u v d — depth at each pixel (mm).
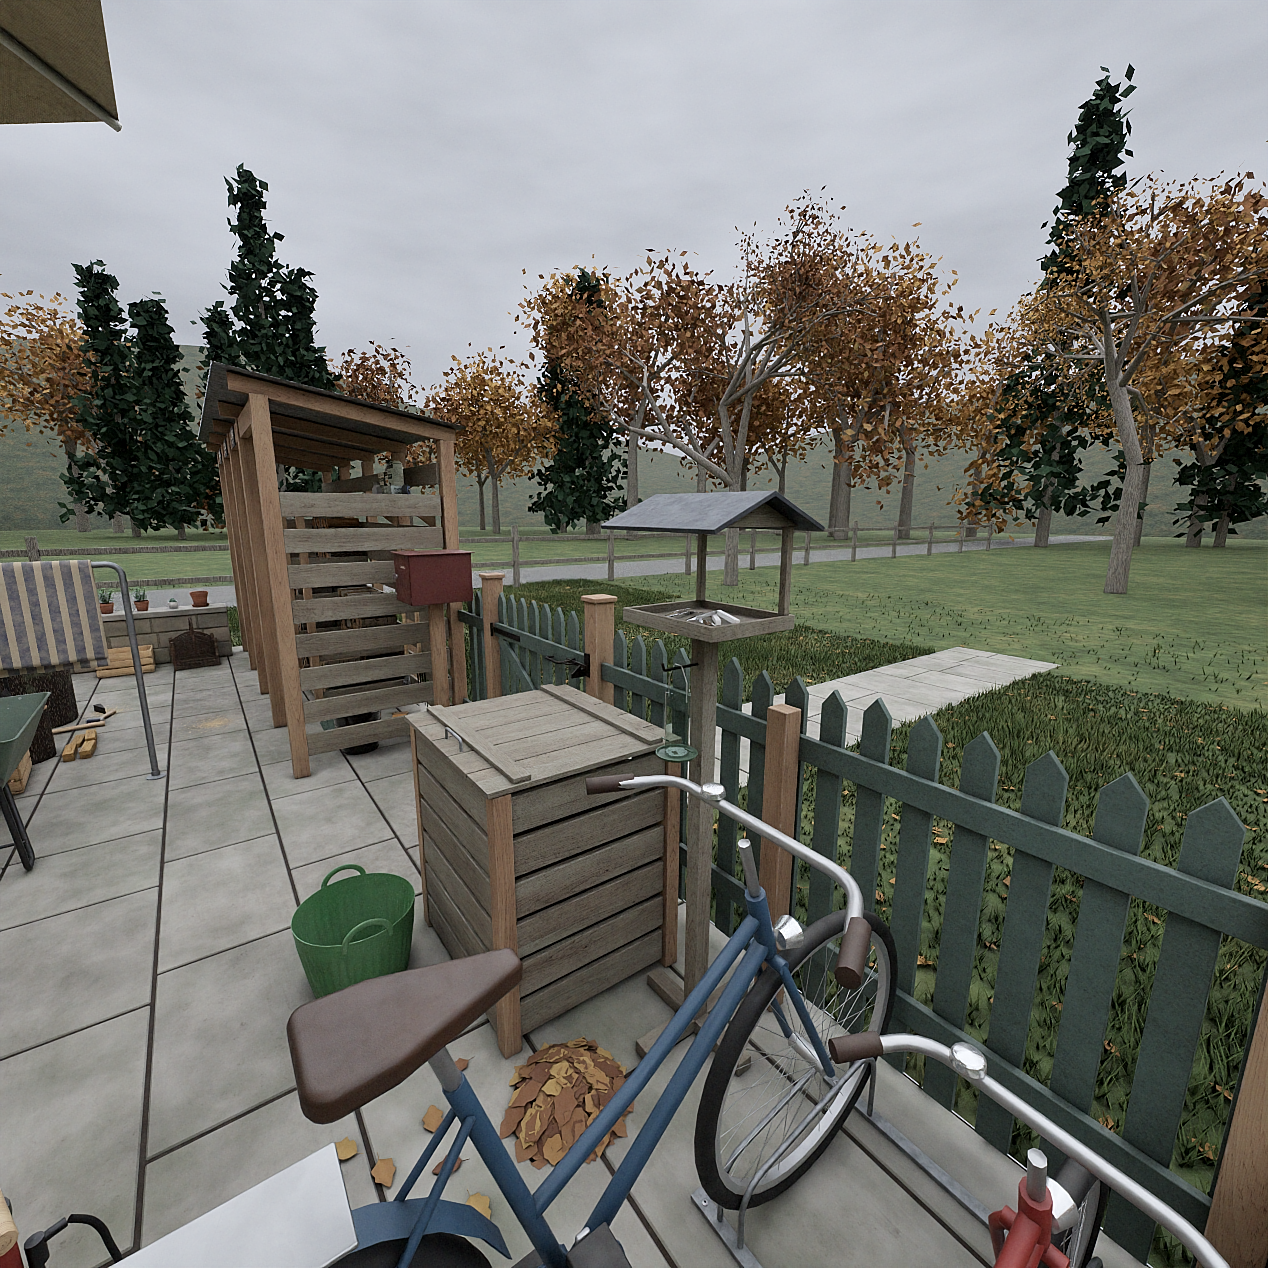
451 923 1933
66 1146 1420
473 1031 1735
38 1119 1483
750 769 1866
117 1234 1248
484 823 1570
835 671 5535
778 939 1139
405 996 704
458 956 1912
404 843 2712
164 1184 1340
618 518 1533
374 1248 726
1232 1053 1657
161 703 4664
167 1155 1400
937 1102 1531
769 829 993
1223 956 1931
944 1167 1379
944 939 1412
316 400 3130
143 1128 1467
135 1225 1268
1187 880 1020
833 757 1580
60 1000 1842
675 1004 1794
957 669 5715
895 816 2928
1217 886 1001
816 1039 1181
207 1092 1552
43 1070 1612
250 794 3177
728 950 1050
